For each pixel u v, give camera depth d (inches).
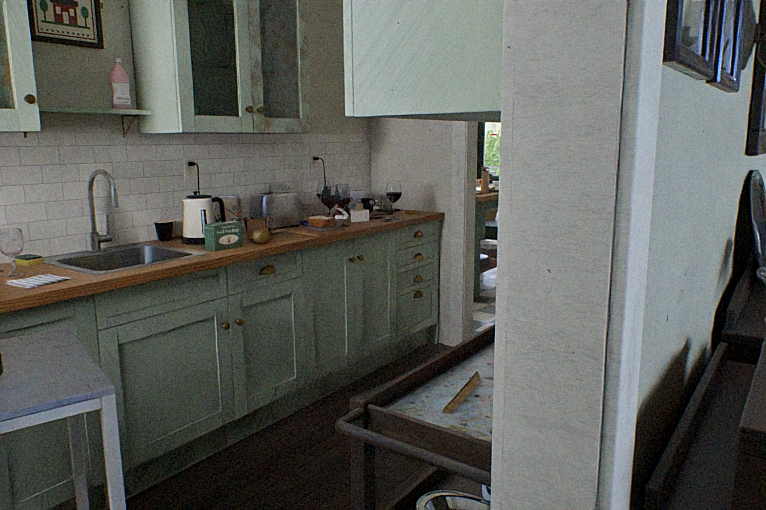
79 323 80.67
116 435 53.97
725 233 58.20
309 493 93.17
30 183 94.89
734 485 30.59
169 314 91.99
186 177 117.90
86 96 101.00
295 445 107.86
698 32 35.39
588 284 26.29
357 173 161.58
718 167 49.63
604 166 25.12
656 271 33.64
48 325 77.68
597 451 27.22
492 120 49.24
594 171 25.40
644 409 34.82
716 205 50.98
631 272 25.98
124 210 108.24
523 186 27.38
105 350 84.08
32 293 74.39
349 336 129.22
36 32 93.29
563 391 27.75
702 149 42.18
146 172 111.01
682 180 37.23
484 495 57.98
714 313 57.51
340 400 126.37
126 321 86.26
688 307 44.24
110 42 103.41
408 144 158.10
